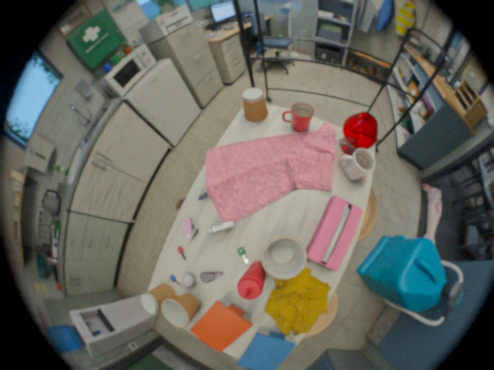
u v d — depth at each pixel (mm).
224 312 304
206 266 414
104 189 840
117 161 901
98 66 517
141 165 1173
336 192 428
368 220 486
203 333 282
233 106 1592
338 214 361
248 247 418
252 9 1302
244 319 294
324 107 1422
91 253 735
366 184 418
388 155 1146
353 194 416
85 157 582
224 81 1693
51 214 468
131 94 741
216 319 298
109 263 963
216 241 436
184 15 619
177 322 277
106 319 419
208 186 470
